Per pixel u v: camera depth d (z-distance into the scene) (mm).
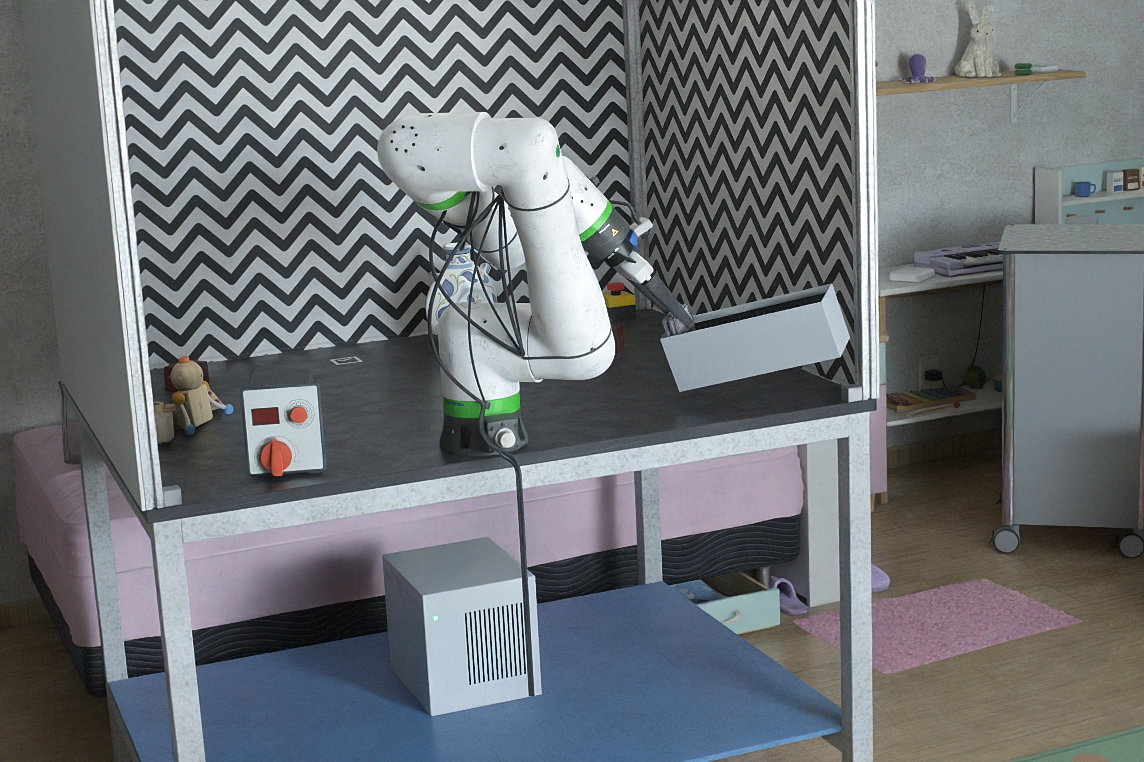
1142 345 5061
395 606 3961
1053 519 5242
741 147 3864
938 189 6061
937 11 5930
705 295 4121
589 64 4264
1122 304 5053
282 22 3986
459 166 2907
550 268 3029
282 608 4368
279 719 3829
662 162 4243
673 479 4722
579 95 4269
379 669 4069
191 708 3111
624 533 4697
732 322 3407
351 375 3879
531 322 3173
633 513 4694
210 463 3265
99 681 4228
